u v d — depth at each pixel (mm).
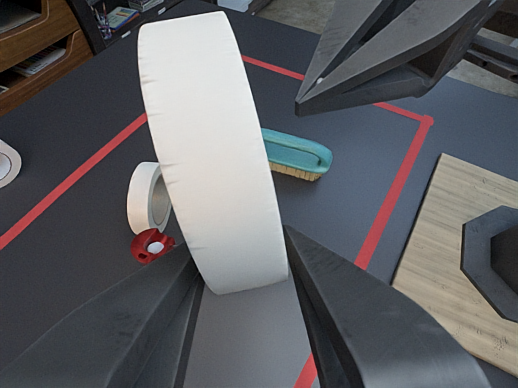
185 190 73
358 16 130
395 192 536
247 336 405
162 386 84
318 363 89
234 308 422
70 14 825
